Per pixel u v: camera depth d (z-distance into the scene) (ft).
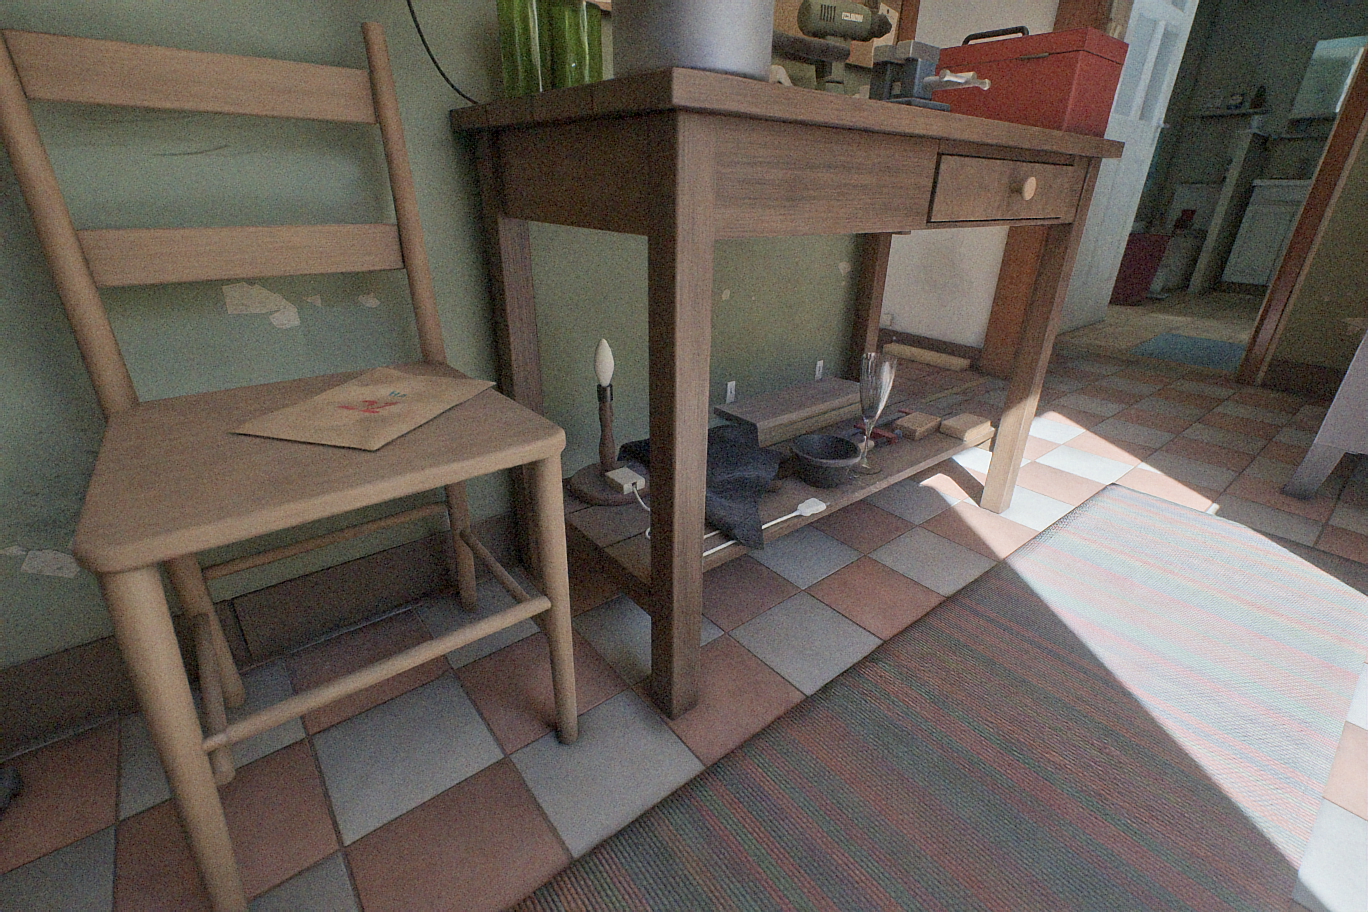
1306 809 2.517
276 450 1.951
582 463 4.145
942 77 2.302
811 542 4.359
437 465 1.879
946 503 4.946
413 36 2.758
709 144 1.949
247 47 2.424
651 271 2.134
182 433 2.061
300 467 1.842
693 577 2.619
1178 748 2.780
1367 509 5.014
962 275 8.514
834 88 3.842
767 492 3.626
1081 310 11.172
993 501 4.797
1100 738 2.820
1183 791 2.579
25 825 2.358
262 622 3.146
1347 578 4.055
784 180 2.225
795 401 4.389
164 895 2.141
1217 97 15.949
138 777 2.555
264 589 3.106
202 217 2.505
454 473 1.904
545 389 3.778
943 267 8.695
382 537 3.429
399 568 3.525
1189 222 16.303
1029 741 2.796
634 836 2.350
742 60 1.899
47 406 2.398
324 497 1.689
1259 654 3.361
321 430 2.064
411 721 2.849
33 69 1.964
